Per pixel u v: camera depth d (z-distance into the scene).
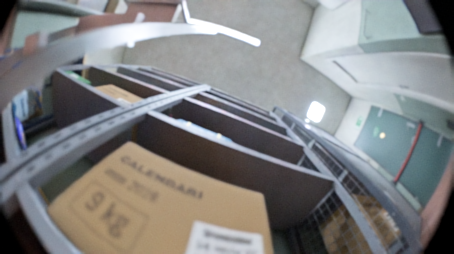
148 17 0.410
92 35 0.128
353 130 2.051
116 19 0.221
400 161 0.740
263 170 0.468
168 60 2.464
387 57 0.547
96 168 0.197
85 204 0.121
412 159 0.504
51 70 0.075
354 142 1.939
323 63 1.805
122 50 2.339
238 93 2.572
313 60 1.951
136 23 0.232
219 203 0.272
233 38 2.251
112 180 0.199
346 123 2.319
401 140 0.810
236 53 2.339
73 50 0.104
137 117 0.389
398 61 0.429
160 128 0.449
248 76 2.456
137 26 0.226
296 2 1.833
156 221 0.176
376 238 0.121
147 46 2.382
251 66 2.392
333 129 2.600
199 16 2.141
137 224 0.153
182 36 2.292
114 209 0.152
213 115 0.816
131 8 0.391
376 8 0.376
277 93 2.502
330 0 1.008
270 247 0.187
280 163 0.460
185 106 0.812
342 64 1.445
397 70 0.520
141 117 0.415
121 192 0.189
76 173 0.403
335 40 1.161
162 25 0.314
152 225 0.165
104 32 0.150
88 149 0.200
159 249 0.132
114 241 0.104
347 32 0.916
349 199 0.337
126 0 0.358
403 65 0.390
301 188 0.487
